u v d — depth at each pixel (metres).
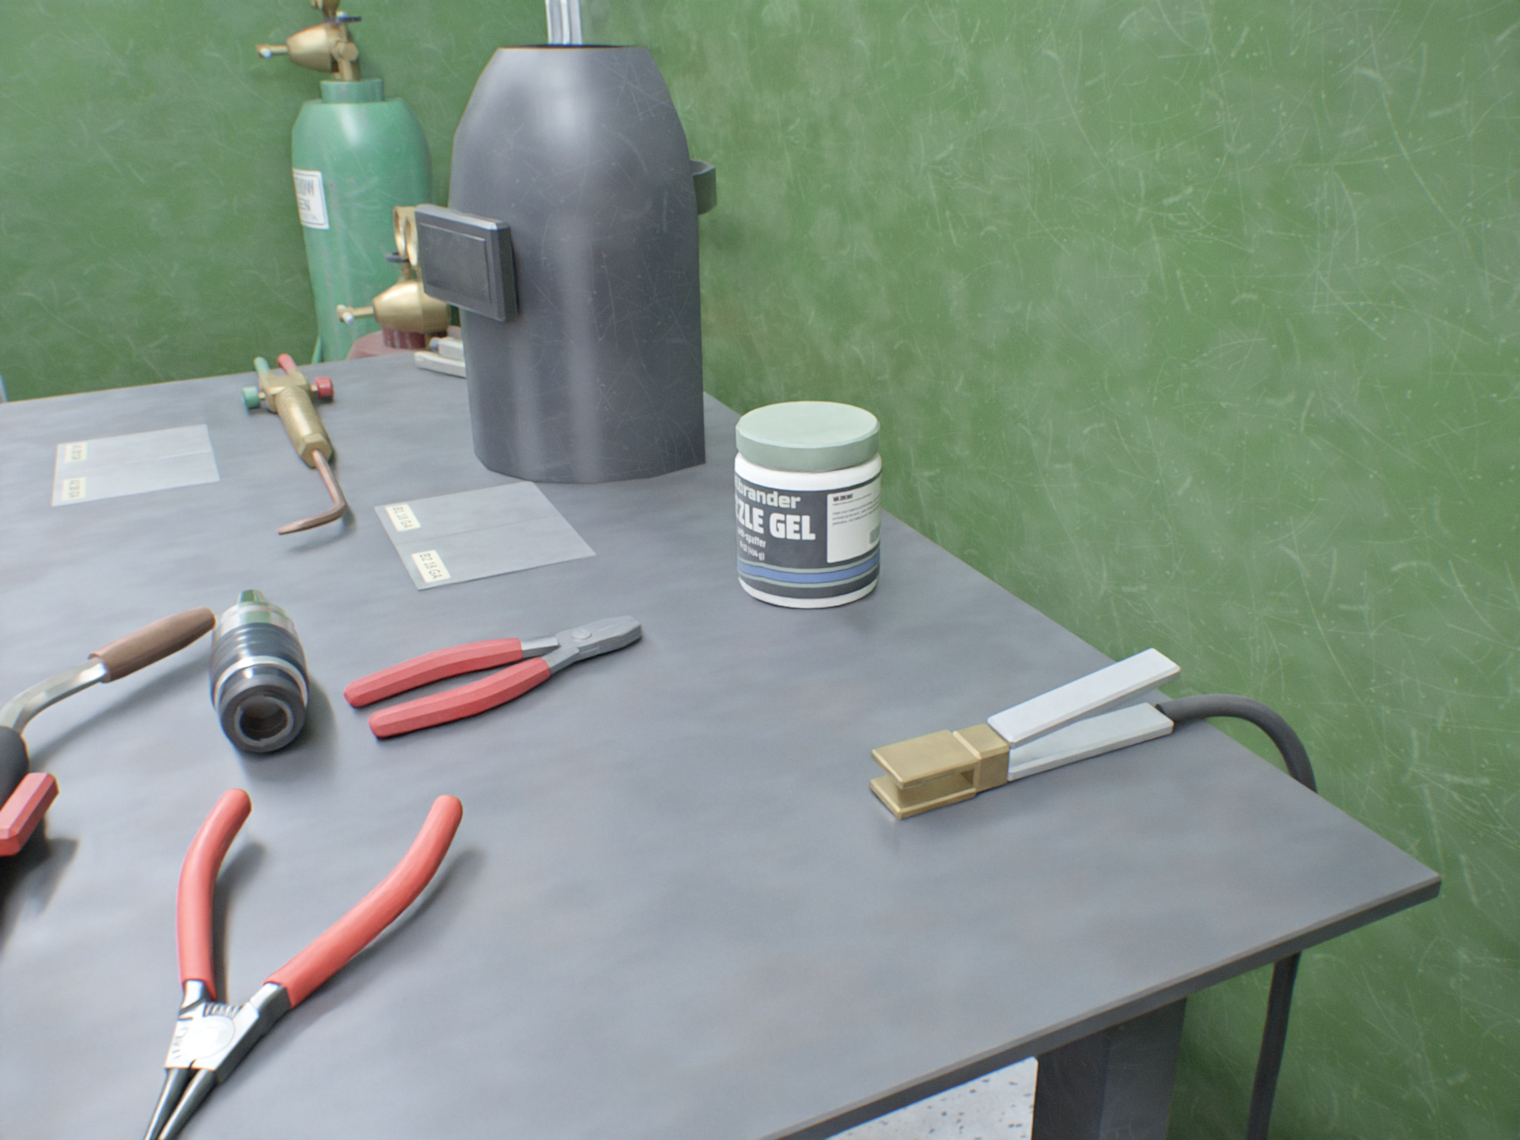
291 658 0.668
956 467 1.231
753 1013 0.487
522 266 0.943
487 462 1.037
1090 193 0.983
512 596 0.824
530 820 0.602
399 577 0.854
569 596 0.822
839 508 0.772
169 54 1.785
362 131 1.636
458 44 1.934
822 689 0.708
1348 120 0.763
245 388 1.188
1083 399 1.037
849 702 0.694
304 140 1.651
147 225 1.851
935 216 1.182
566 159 0.913
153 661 0.727
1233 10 0.825
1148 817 0.594
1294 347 0.832
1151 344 0.953
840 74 1.289
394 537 0.913
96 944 0.530
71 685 0.686
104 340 1.882
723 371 1.714
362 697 0.693
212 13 1.788
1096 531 1.054
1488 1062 0.799
